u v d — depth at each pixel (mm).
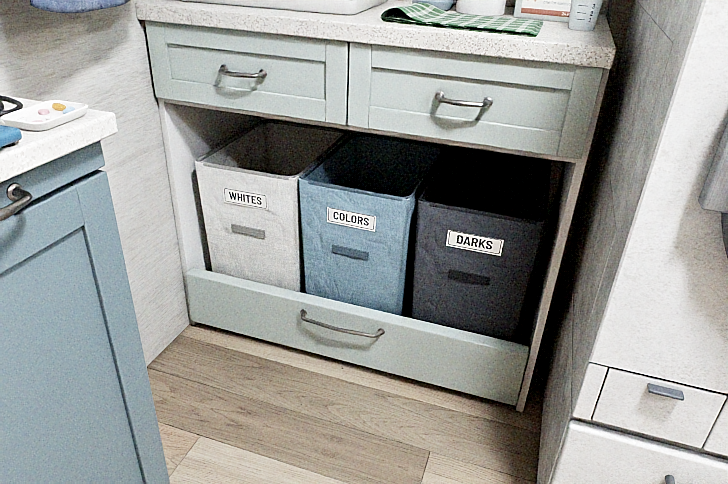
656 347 828
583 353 948
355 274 1473
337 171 1628
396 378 1537
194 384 1486
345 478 1253
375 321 1441
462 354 1400
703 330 792
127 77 1255
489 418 1424
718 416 854
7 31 962
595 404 939
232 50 1217
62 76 1088
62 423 760
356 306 1481
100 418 833
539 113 1077
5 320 641
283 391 1477
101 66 1176
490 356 1375
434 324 1428
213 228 1554
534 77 1043
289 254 1516
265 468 1267
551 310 1837
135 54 1264
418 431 1378
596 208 1161
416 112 1153
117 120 1251
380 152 1722
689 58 645
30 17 998
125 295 822
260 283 1557
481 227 1286
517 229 1260
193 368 1539
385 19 1129
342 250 1444
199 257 1649
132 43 1249
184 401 1432
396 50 1103
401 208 1328
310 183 1380
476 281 1358
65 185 693
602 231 1009
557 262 1221
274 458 1292
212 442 1324
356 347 1504
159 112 1378
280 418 1396
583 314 1043
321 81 1191
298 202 1447
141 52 1281
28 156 594
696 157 691
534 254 1279
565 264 1745
